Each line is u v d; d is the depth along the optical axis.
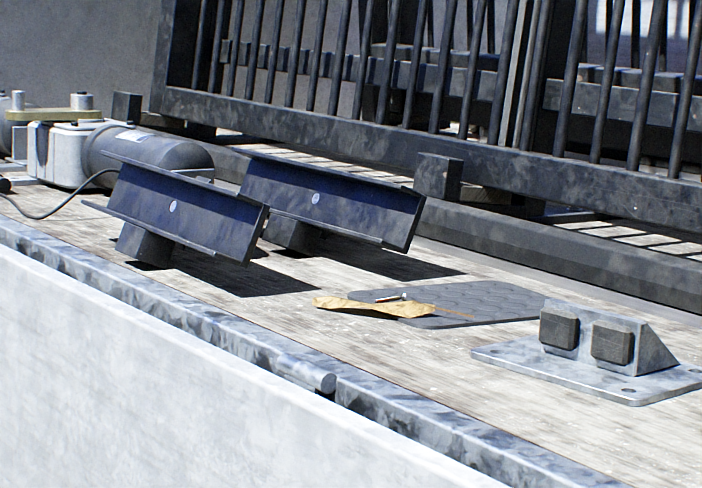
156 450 1.130
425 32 2.873
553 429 0.886
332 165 2.154
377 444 0.880
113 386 1.192
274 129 1.972
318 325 1.126
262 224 1.204
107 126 1.710
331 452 0.922
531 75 1.572
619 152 2.333
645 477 0.805
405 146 1.725
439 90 1.706
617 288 1.265
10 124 1.927
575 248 1.308
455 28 2.920
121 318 1.174
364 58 1.839
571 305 1.036
